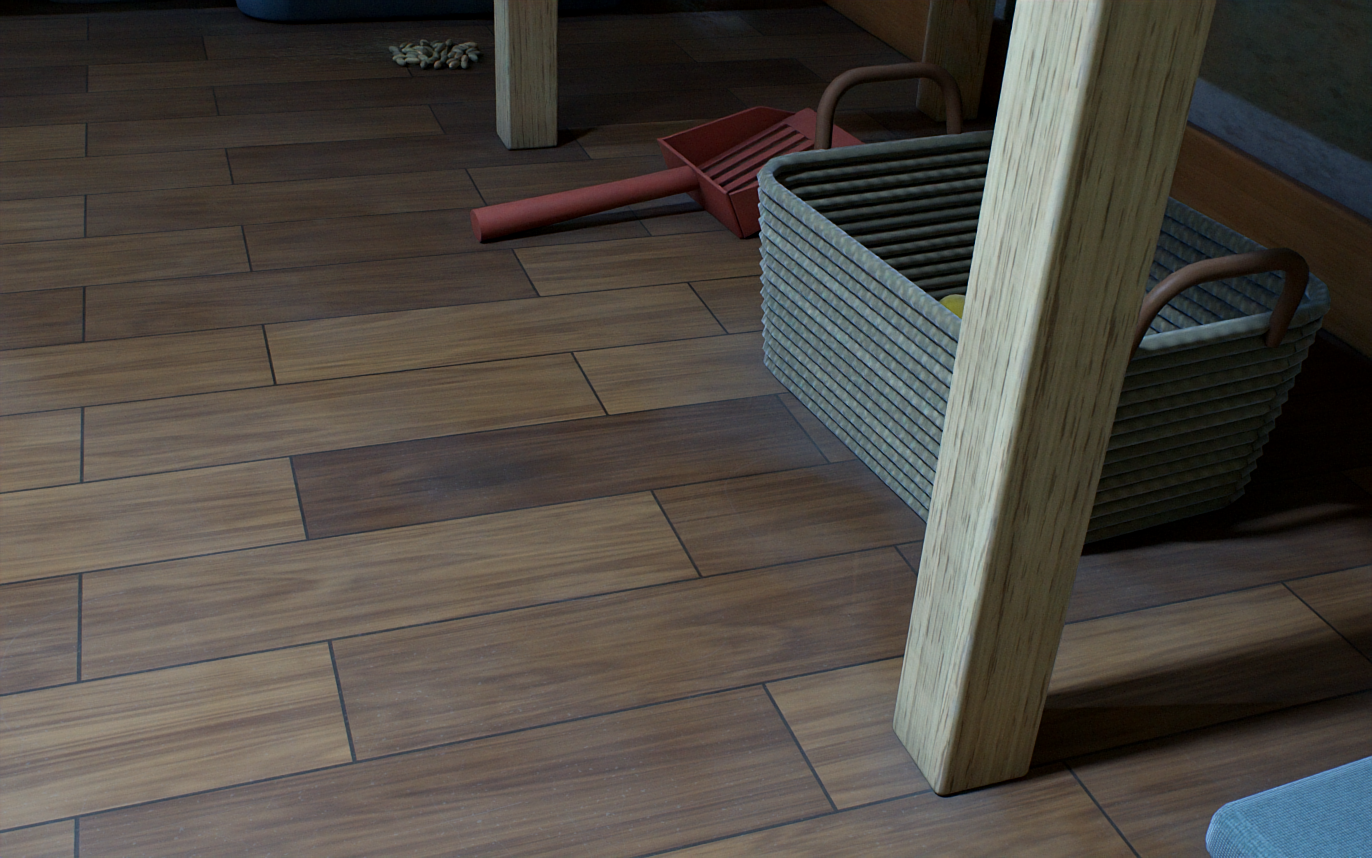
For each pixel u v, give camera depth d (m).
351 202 0.930
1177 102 0.380
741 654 0.565
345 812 0.483
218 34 1.227
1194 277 0.546
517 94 1.006
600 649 0.562
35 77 1.105
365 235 0.887
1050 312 0.404
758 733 0.527
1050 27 0.376
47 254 0.838
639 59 1.234
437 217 0.917
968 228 0.801
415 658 0.552
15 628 0.553
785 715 0.536
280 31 1.245
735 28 1.334
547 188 0.970
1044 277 0.397
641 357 0.771
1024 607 0.465
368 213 0.916
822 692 0.548
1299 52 0.851
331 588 0.586
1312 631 0.598
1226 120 0.918
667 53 1.254
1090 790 0.511
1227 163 0.905
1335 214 0.825
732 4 1.407
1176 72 0.375
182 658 0.544
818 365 0.706
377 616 0.572
